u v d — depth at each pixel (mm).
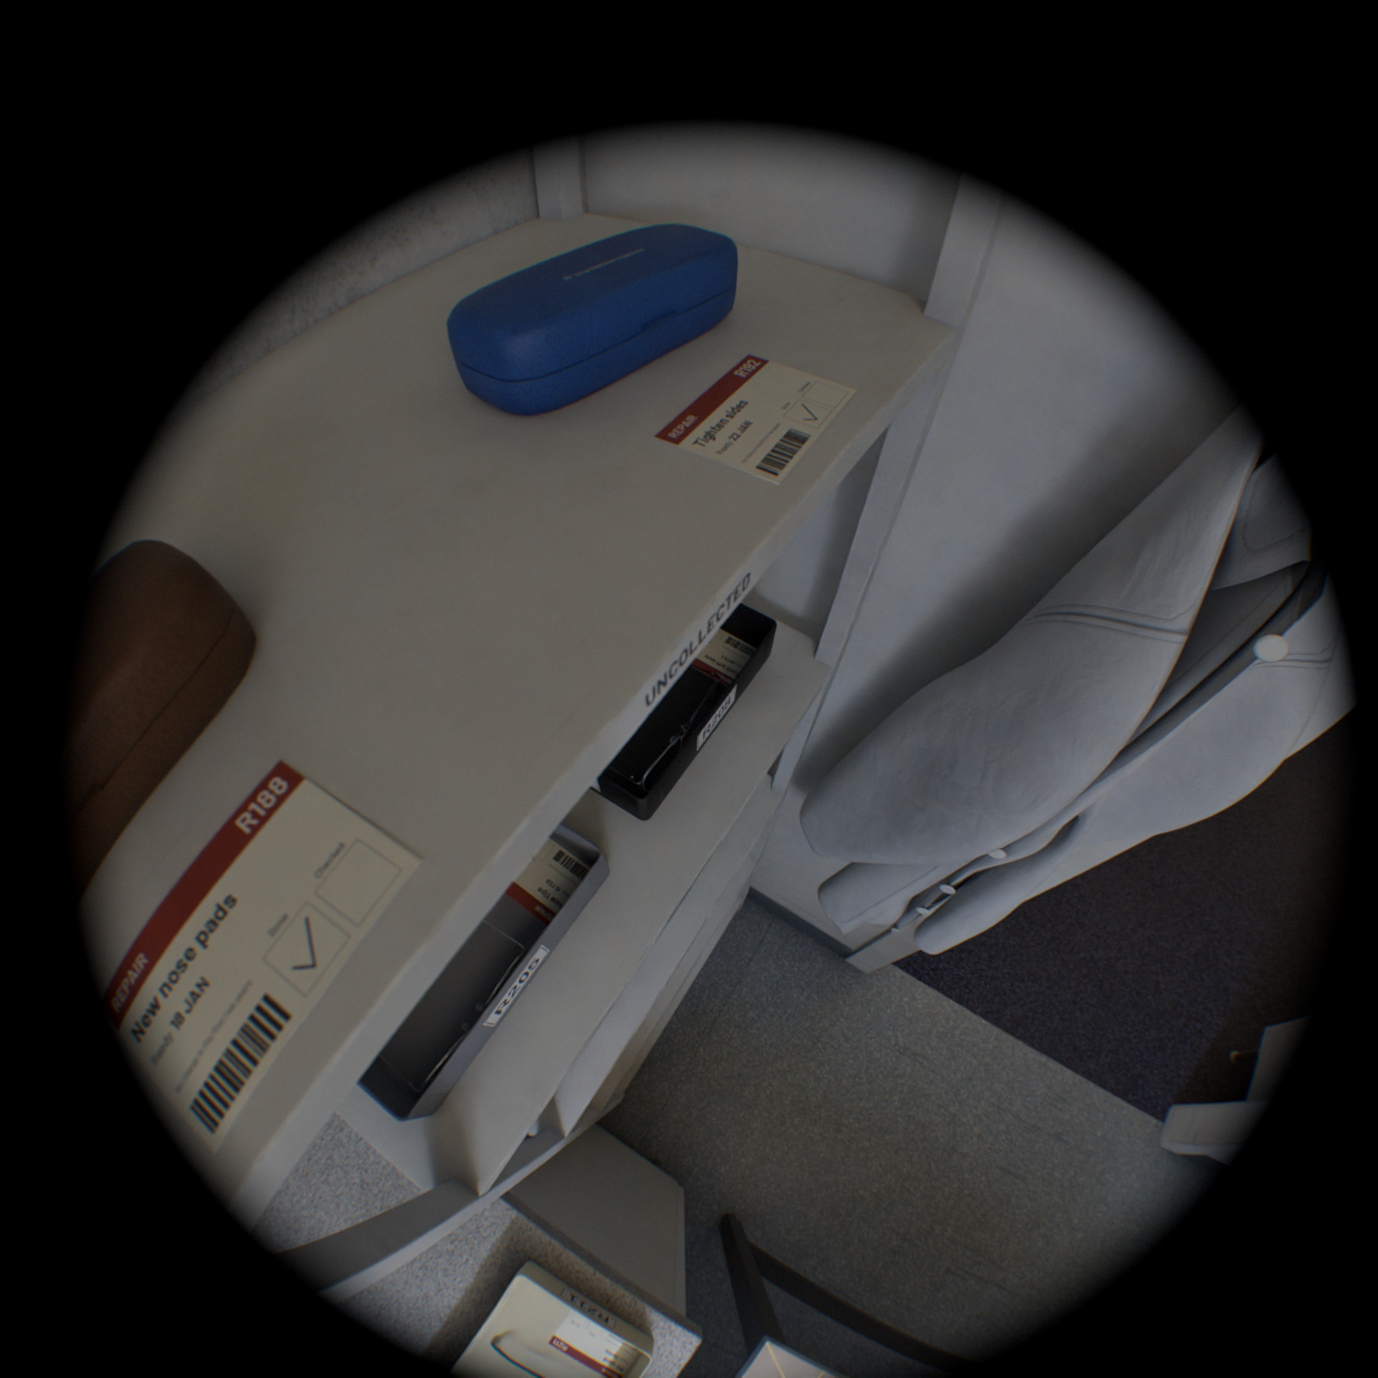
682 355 268
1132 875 1762
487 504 211
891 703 697
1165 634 303
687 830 517
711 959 1599
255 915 138
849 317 299
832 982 1584
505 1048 428
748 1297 813
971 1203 1335
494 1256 571
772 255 340
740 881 1193
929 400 348
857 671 687
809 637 625
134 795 143
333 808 153
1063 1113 1437
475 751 163
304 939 136
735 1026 1522
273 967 133
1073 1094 1459
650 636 185
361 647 179
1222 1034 1530
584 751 165
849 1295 1234
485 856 149
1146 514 308
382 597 189
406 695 171
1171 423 319
